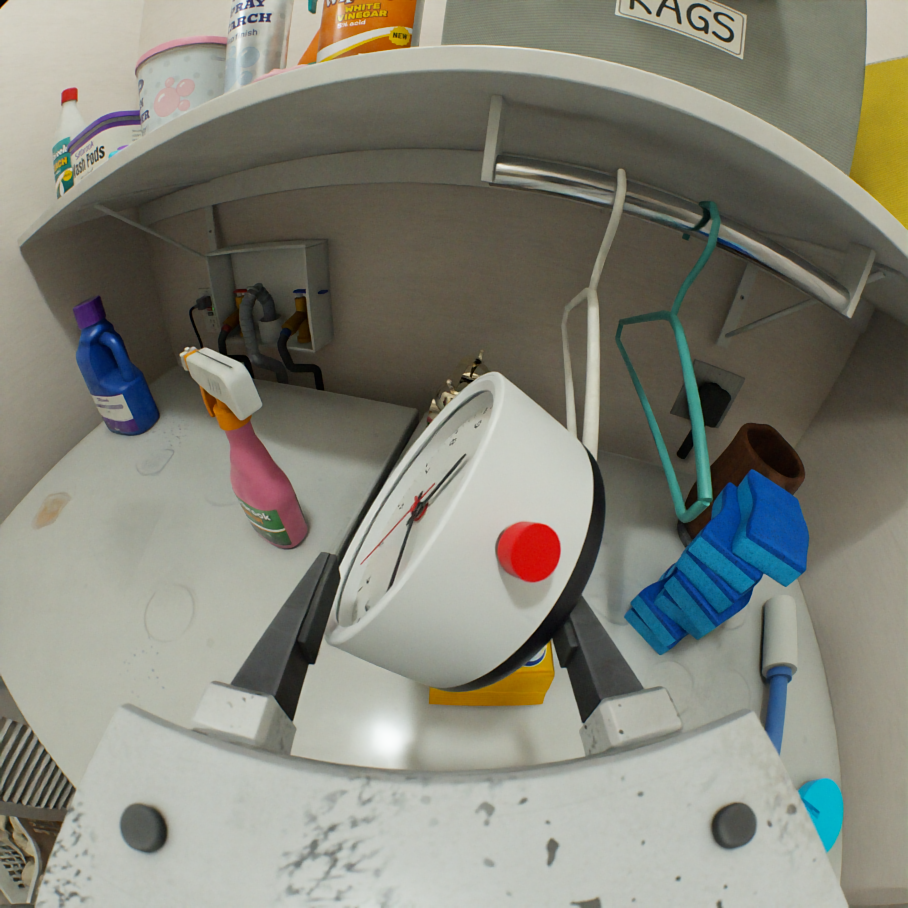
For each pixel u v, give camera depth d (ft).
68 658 0.581
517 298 1.665
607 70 0.310
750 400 1.632
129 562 0.958
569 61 0.315
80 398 1.554
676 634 0.872
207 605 0.935
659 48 0.282
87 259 1.245
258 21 0.344
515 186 0.627
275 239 1.651
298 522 1.143
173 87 0.454
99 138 0.508
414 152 1.208
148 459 1.389
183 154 0.631
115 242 1.420
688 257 1.282
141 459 1.380
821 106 0.203
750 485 0.793
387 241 1.588
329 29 0.443
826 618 1.092
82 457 1.301
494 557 0.213
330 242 1.632
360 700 0.820
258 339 1.973
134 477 1.282
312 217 1.540
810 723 0.655
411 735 0.762
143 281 1.837
